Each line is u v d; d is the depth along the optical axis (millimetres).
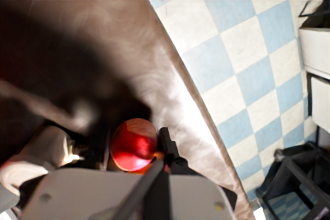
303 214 3040
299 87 1322
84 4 121
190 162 222
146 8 134
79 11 122
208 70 1099
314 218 1131
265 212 2403
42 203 62
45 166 117
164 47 152
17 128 155
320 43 954
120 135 145
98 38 136
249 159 1597
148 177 78
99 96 160
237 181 269
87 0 120
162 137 149
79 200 67
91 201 68
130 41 143
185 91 175
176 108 182
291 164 1393
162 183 85
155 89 168
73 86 150
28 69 133
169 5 878
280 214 2659
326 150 1772
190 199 80
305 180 1221
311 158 1573
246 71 1153
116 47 143
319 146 1709
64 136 159
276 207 2426
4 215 198
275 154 1640
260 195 1818
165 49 153
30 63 131
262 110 1343
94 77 151
